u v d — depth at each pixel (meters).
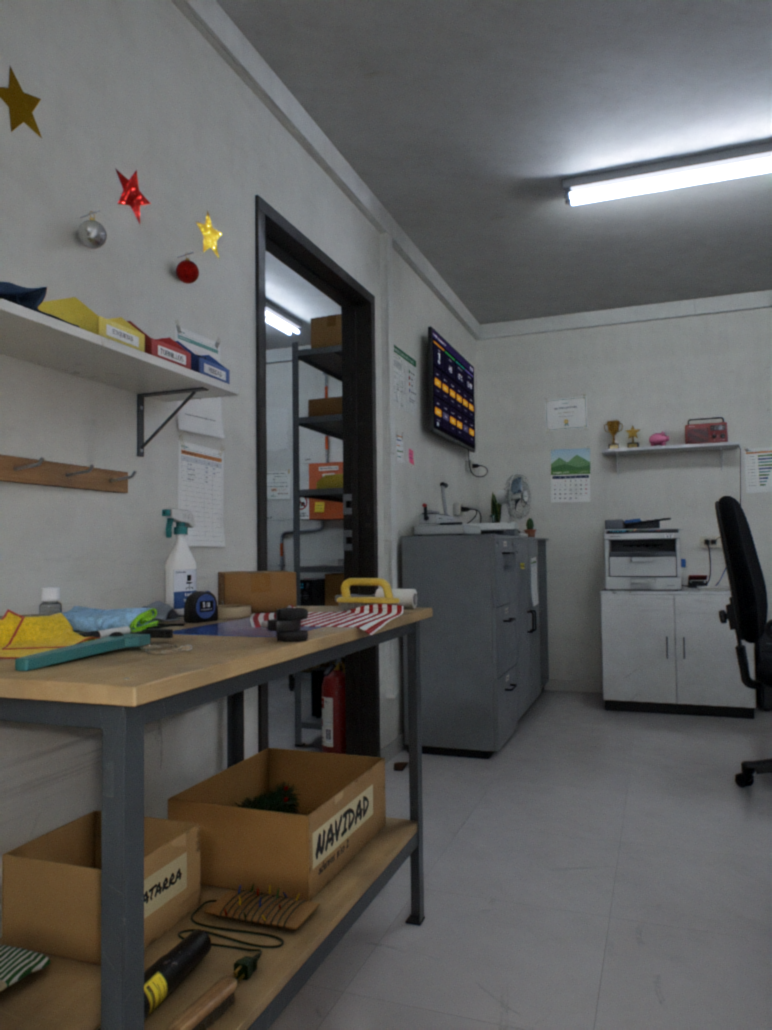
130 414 1.784
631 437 4.858
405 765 3.248
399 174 3.112
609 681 4.290
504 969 1.679
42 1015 1.131
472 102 2.618
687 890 2.053
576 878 2.136
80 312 1.411
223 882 1.553
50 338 1.335
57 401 1.568
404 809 2.725
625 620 4.271
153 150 1.894
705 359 4.719
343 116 2.692
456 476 4.633
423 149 2.921
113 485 1.699
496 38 2.291
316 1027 1.483
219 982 1.150
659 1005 1.539
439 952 1.753
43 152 1.550
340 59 2.379
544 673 4.965
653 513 4.794
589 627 4.906
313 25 2.224
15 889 1.332
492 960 1.716
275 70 2.430
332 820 1.597
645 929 1.846
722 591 4.126
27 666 0.974
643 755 3.389
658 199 3.367
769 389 4.587
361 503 3.269
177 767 1.918
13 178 1.476
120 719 0.880
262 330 2.370
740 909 1.941
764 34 2.290
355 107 2.638
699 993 1.579
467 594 3.409
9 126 1.470
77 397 1.622
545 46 2.331
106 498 1.699
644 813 2.651
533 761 3.317
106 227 1.723
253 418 2.326
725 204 3.425
